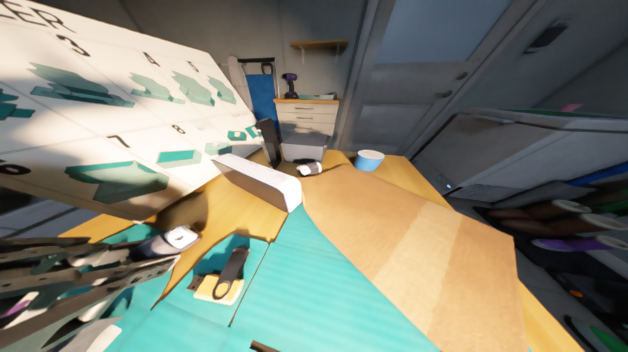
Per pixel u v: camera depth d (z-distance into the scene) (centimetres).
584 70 86.4
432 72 102.7
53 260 9.0
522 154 70.7
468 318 10.3
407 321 10.3
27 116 11.9
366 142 166.5
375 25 90.3
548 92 97.8
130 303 11.1
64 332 6.7
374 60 104.4
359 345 9.3
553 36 77.5
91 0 97.6
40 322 5.8
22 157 11.5
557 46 81.5
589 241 65.7
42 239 10.0
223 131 29.7
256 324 10.1
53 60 13.4
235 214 19.5
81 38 15.0
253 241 15.8
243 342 9.4
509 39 82.6
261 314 10.6
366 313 10.7
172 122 21.5
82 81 14.7
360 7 82.1
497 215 90.6
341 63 105.6
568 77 90.2
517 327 9.9
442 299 11.2
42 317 6.0
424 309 10.7
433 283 12.1
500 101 107.6
